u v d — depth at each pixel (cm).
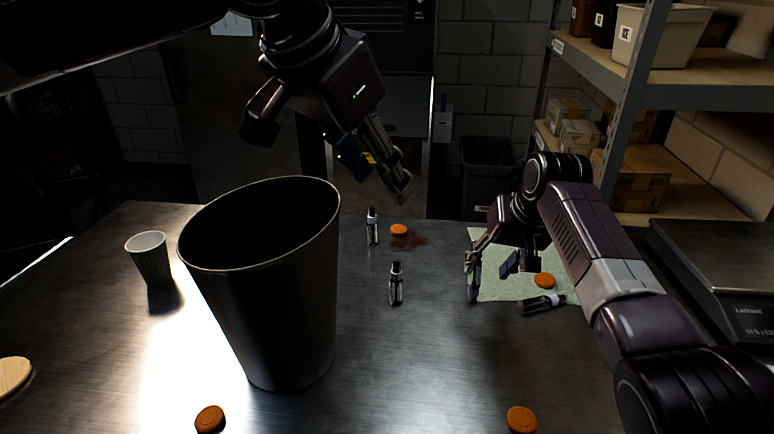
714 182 135.3
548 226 50.2
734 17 131.5
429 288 90.1
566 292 88.4
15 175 264.3
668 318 34.9
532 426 61.7
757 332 74.2
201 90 219.4
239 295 52.4
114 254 101.7
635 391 30.8
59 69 26.6
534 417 62.9
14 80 26.2
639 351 33.9
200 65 212.6
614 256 41.3
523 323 81.1
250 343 59.1
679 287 89.6
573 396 67.3
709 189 132.1
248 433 62.4
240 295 52.4
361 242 105.2
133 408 66.1
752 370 28.5
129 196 314.6
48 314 84.3
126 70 306.1
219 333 79.5
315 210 72.7
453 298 87.4
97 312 84.6
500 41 262.3
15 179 264.4
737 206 124.8
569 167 51.8
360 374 71.3
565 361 73.2
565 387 68.7
